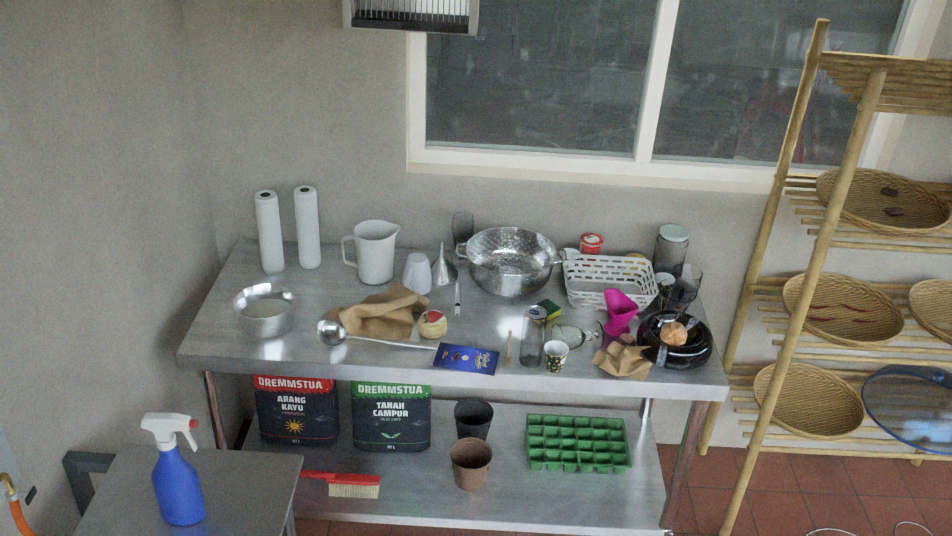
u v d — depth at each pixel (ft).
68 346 5.284
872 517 8.757
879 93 5.679
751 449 7.677
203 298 7.877
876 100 5.706
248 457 5.321
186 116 7.140
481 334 6.946
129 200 6.085
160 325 6.833
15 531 4.751
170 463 4.590
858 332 7.341
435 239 8.075
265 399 7.981
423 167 7.775
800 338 8.636
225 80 7.208
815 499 8.940
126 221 6.055
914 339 7.346
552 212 7.866
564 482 8.130
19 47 4.514
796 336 6.894
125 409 6.223
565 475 8.209
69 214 5.199
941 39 6.810
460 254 7.380
